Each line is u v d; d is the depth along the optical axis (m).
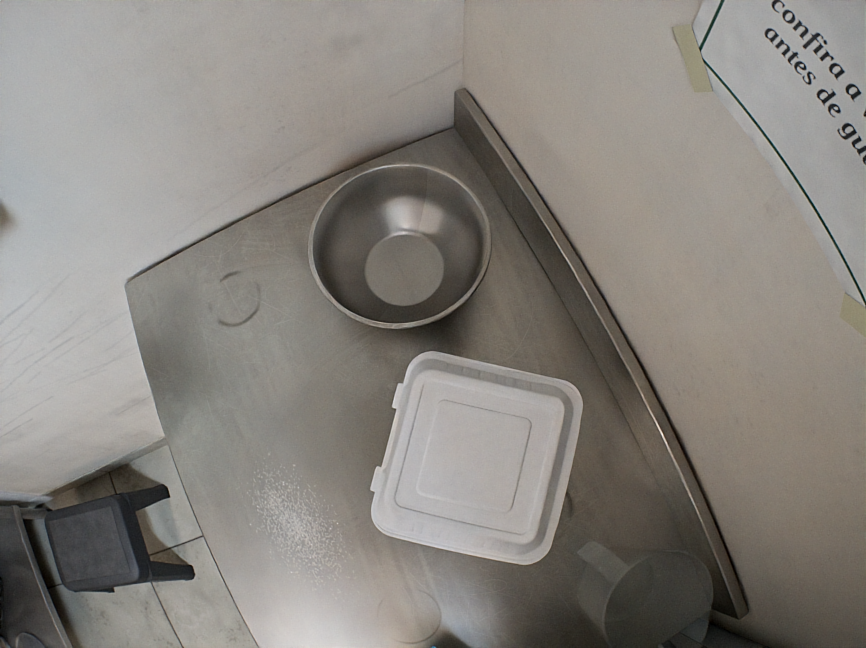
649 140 0.363
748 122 0.250
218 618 1.330
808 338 0.274
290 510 0.585
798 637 0.350
